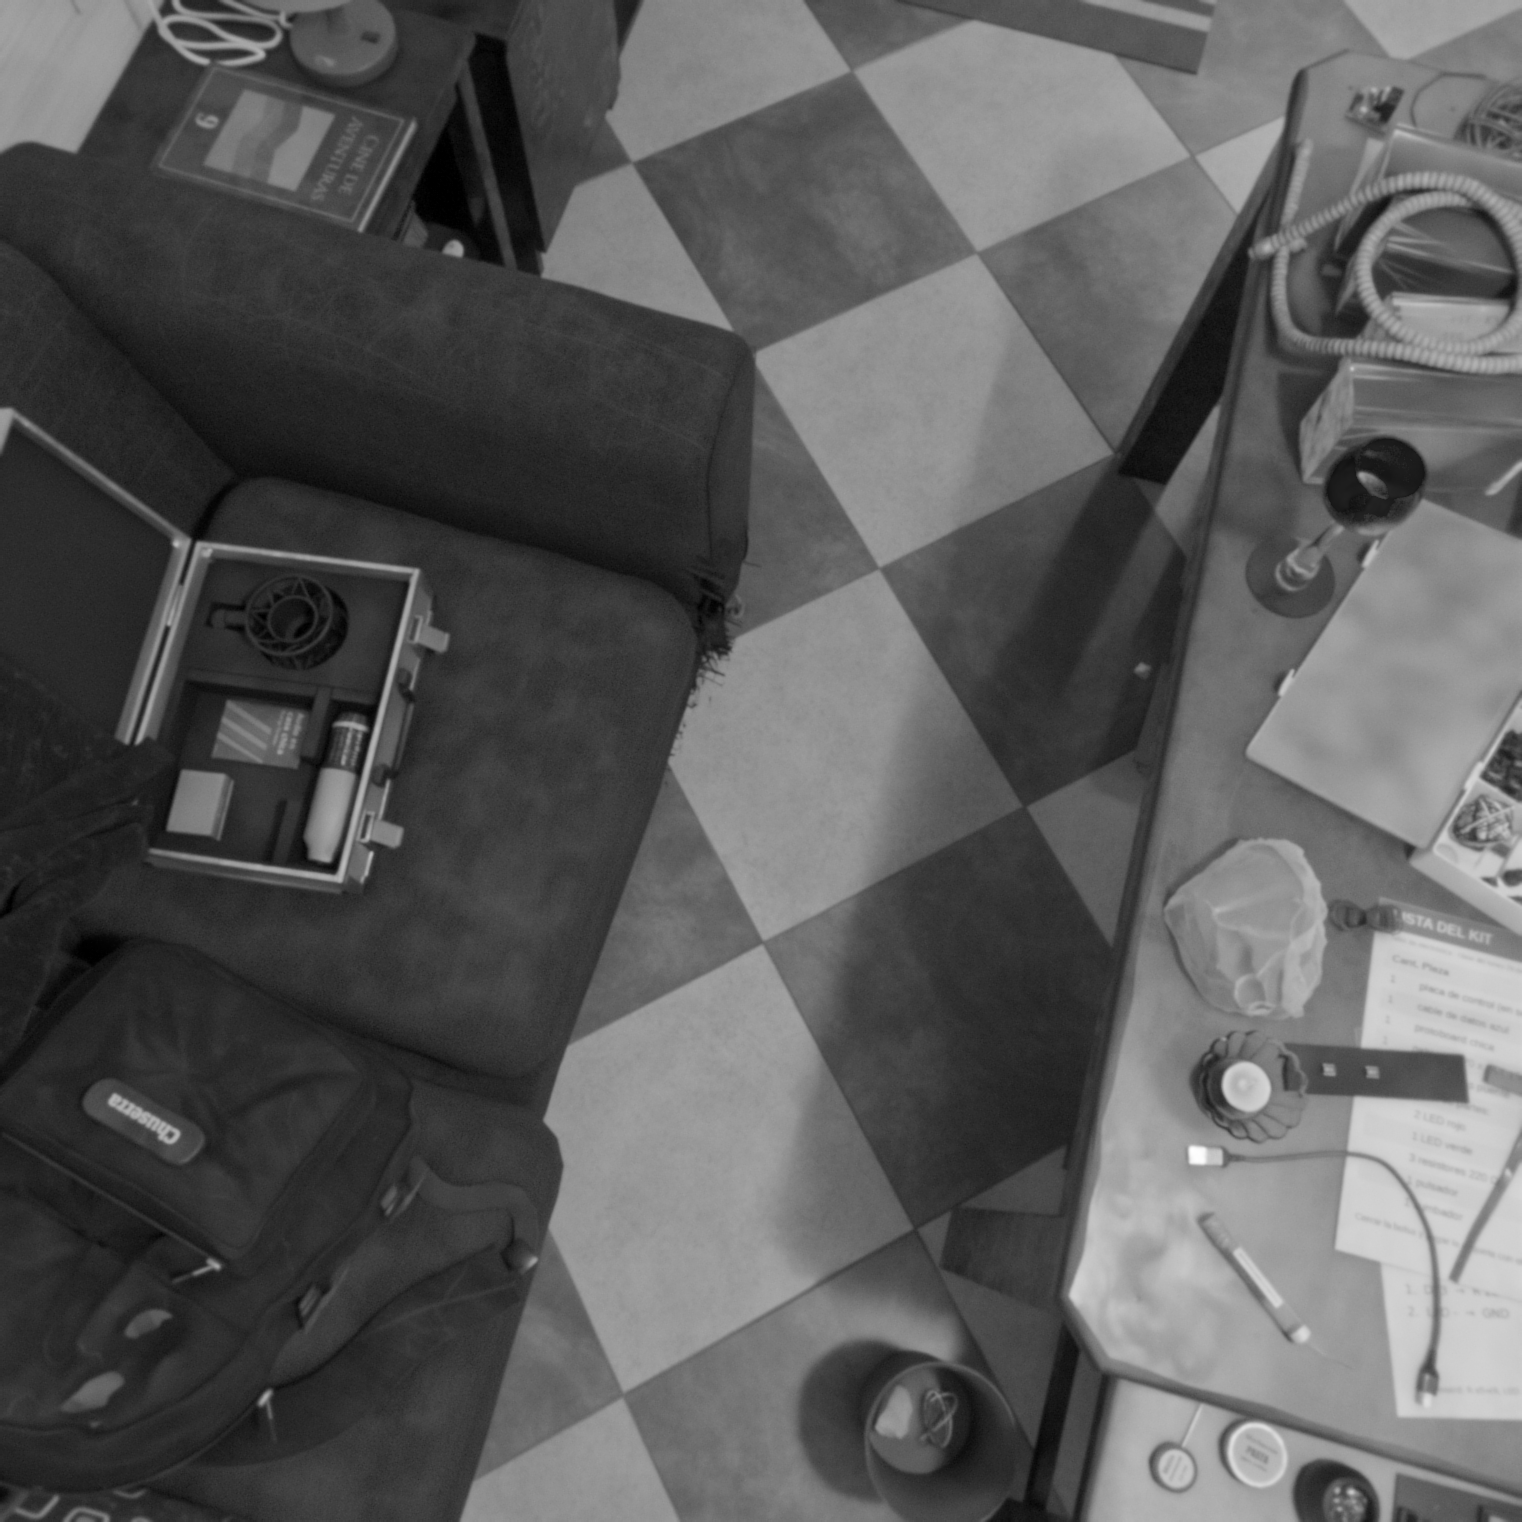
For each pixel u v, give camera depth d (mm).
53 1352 1084
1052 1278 1149
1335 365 1309
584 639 1559
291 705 1513
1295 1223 1068
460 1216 1367
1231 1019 1117
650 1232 1762
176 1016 1170
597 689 1546
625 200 2258
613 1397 1701
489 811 1492
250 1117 1138
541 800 1503
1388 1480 1256
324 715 1465
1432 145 1250
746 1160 1790
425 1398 1322
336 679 1477
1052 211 2257
